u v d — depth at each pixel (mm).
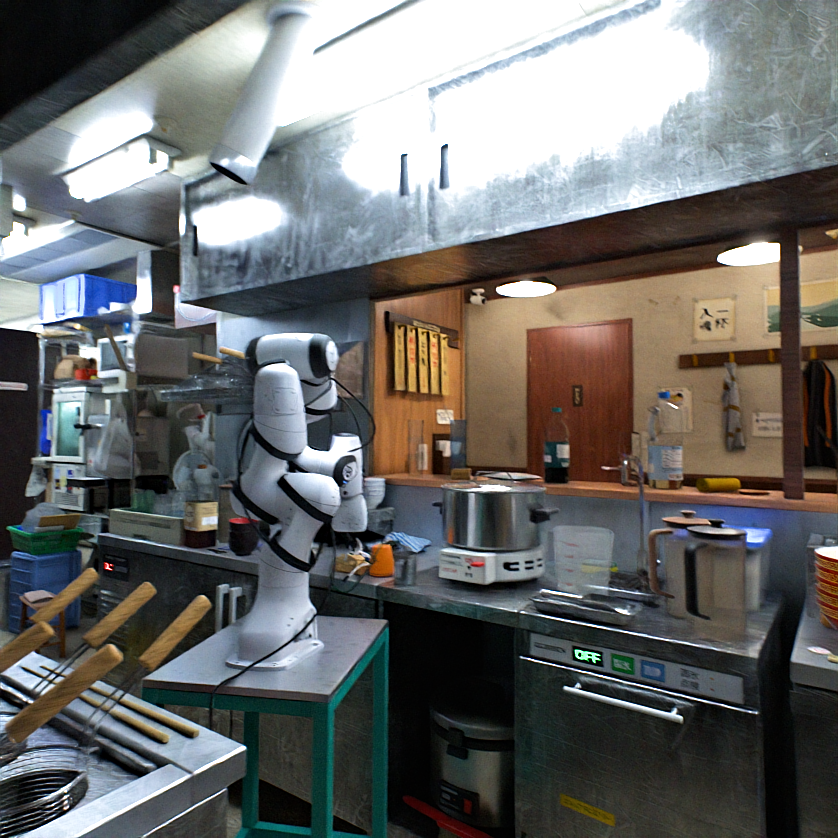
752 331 3799
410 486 2388
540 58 1748
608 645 1319
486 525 1640
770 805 1243
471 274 2182
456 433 3099
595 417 4348
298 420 1335
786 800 1642
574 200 1673
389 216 2014
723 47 1449
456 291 3126
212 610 2108
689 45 1492
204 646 1363
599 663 1332
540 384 4600
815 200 1504
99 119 2199
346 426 2593
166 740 824
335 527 1793
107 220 3221
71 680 694
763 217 1617
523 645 1437
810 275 3637
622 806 1298
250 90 1635
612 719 1305
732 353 3839
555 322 4549
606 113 1631
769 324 3743
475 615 1509
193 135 2304
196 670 1225
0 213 2754
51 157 2503
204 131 2273
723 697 1192
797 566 1643
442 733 1660
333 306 2662
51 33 1369
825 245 3592
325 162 2194
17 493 5069
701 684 1215
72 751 805
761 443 3749
